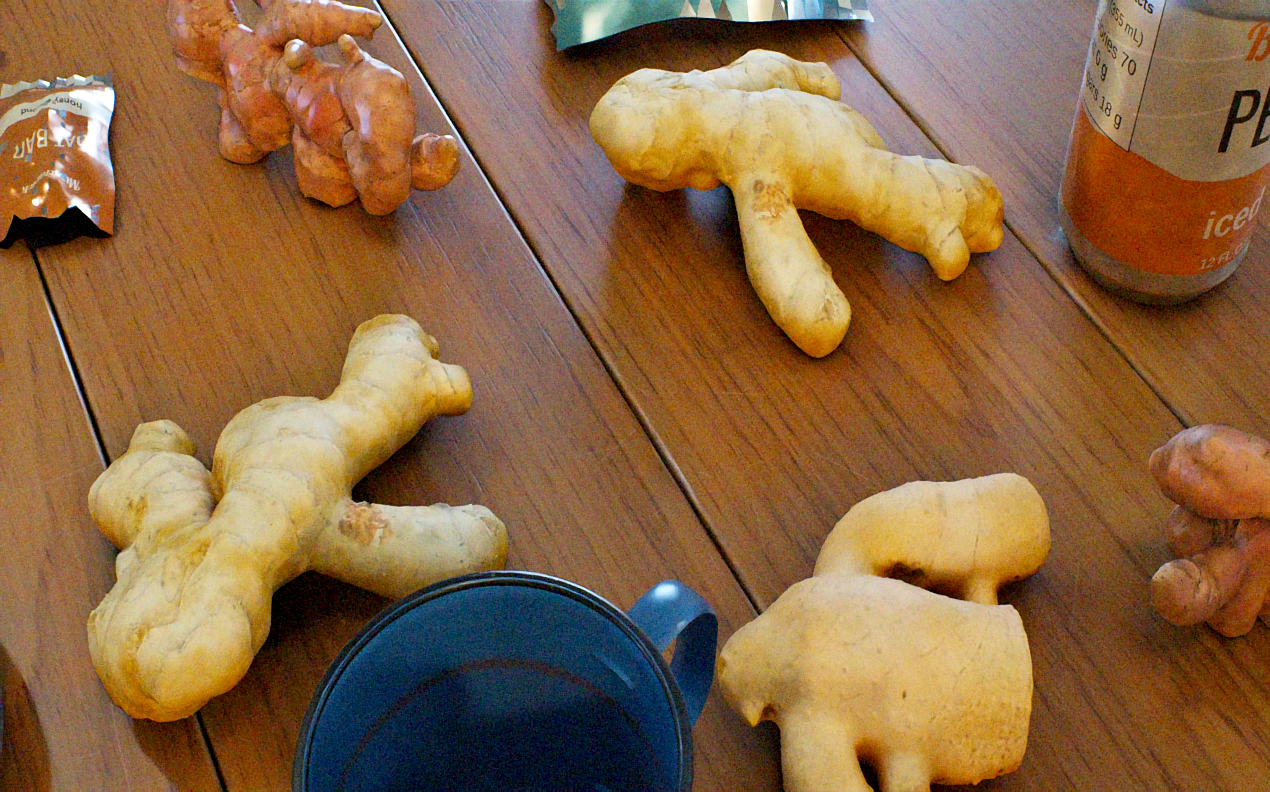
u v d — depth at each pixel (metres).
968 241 0.552
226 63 0.566
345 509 0.449
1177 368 0.534
